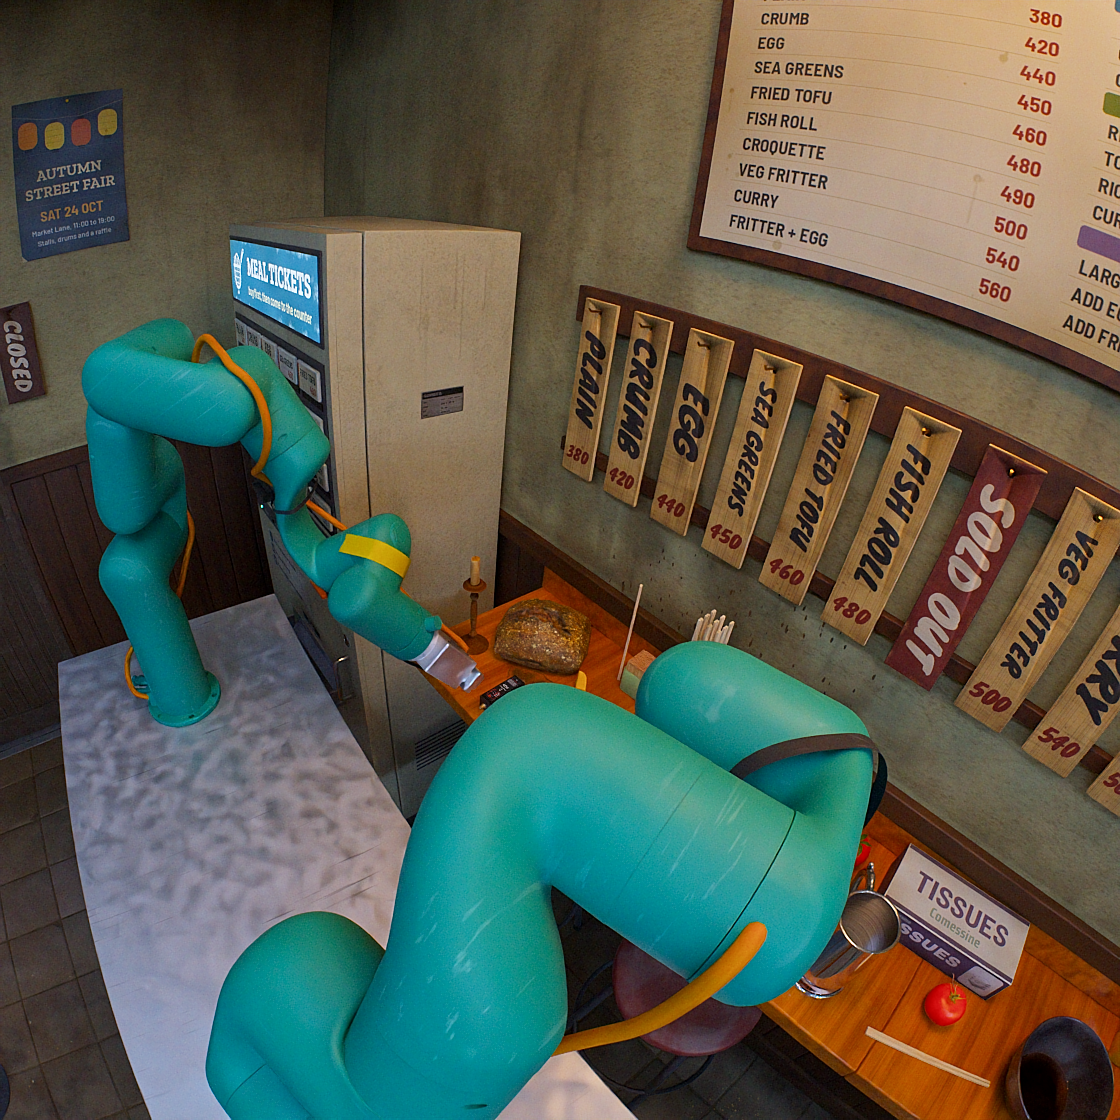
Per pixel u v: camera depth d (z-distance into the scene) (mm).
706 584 919
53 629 1542
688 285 771
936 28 390
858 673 749
